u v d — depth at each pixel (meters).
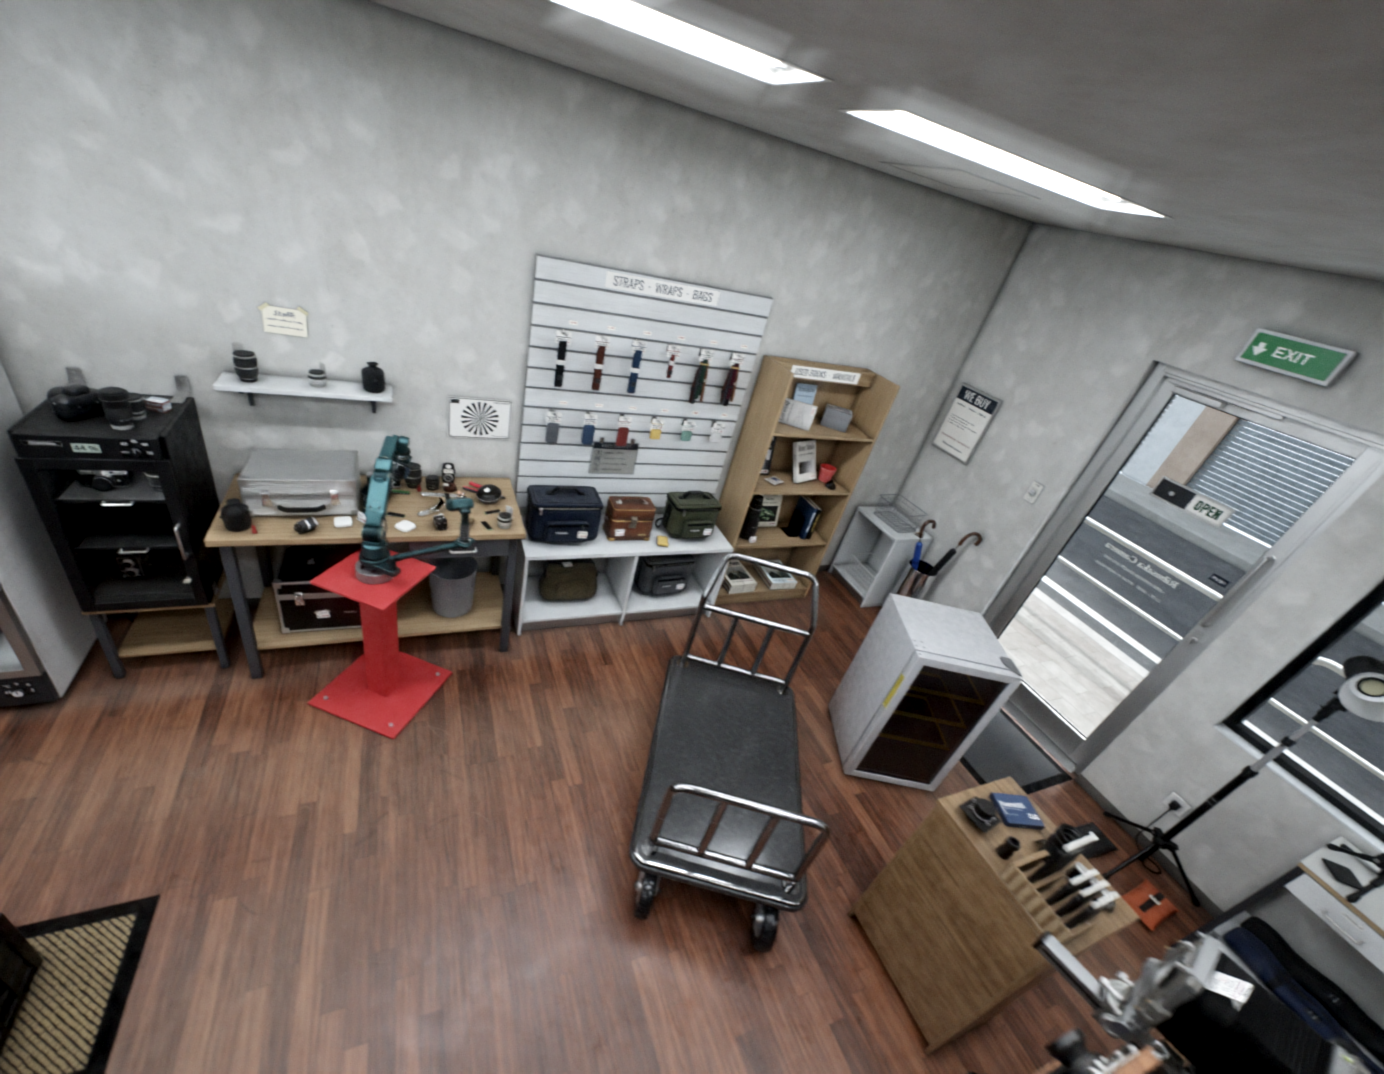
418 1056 1.644
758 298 2.903
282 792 2.173
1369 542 2.162
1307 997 2.150
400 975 1.790
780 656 3.488
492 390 2.706
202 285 2.095
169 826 1.994
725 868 2.013
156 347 2.151
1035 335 3.295
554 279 2.499
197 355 2.211
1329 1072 0.912
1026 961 1.590
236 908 1.841
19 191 1.799
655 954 1.994
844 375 3.292
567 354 2.712
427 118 2.054
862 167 2.733
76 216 1.877
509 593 2.804
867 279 3.099
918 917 1.934
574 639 3.217
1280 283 2.365
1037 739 3.370
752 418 3.253
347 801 2.199
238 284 2.131
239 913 1.832
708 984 1.954
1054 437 3.211
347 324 2.334
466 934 1.920
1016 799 1.890
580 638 3.234
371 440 2.637
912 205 2.942
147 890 1.829
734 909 2.180
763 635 3.624
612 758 2.621
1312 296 2.283
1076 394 3.100
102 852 1.887
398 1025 1.691
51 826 1.917
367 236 2.189
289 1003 1.678
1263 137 0.944
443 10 1.671
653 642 3.341
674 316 2.796
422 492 2.496
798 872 1.942
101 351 2.099
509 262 2.418
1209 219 1.782
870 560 4.515
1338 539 2.235
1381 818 3.639
